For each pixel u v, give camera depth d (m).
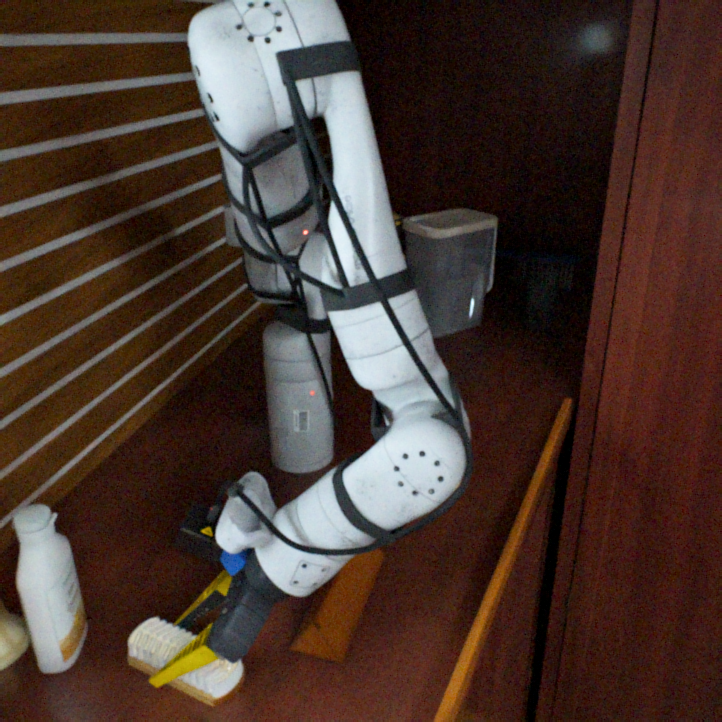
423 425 0.532
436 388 0.499
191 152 1.187
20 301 0.831
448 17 1.654
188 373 1.248
